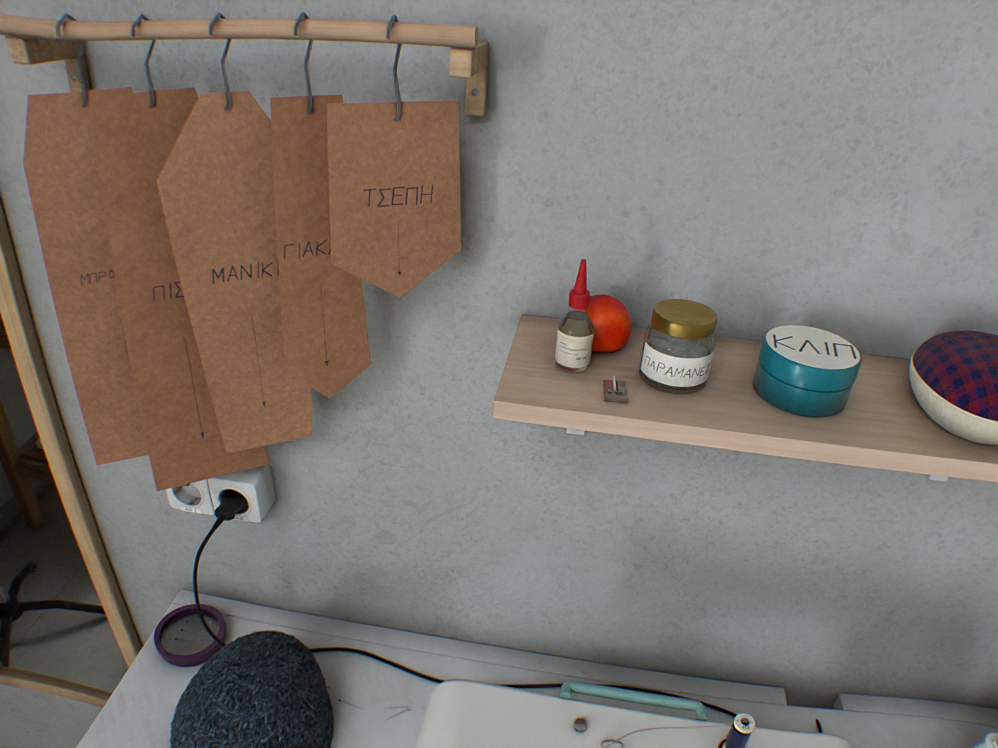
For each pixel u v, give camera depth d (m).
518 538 0.880
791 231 0.639
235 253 0.645
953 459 0.539
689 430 0.563
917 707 0.912
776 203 0.629
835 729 0.886
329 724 0.846
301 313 0.655
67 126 0.601
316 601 1.002
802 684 0.939
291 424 0.756
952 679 0.898
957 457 0.541
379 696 0.908
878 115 0.577
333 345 0.687
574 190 0.651
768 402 0.596
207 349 0.676
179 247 0.620
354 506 0.896
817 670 0.921
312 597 0.999
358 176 0.576
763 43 0.565
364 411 0.818
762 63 0.573
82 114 0.602
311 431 0.772
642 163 0.630
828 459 0.557
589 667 0.965
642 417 0.568
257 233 0.646
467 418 0.800
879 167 0.598
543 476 0.825
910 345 0.675
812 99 0.580
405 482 0.863
